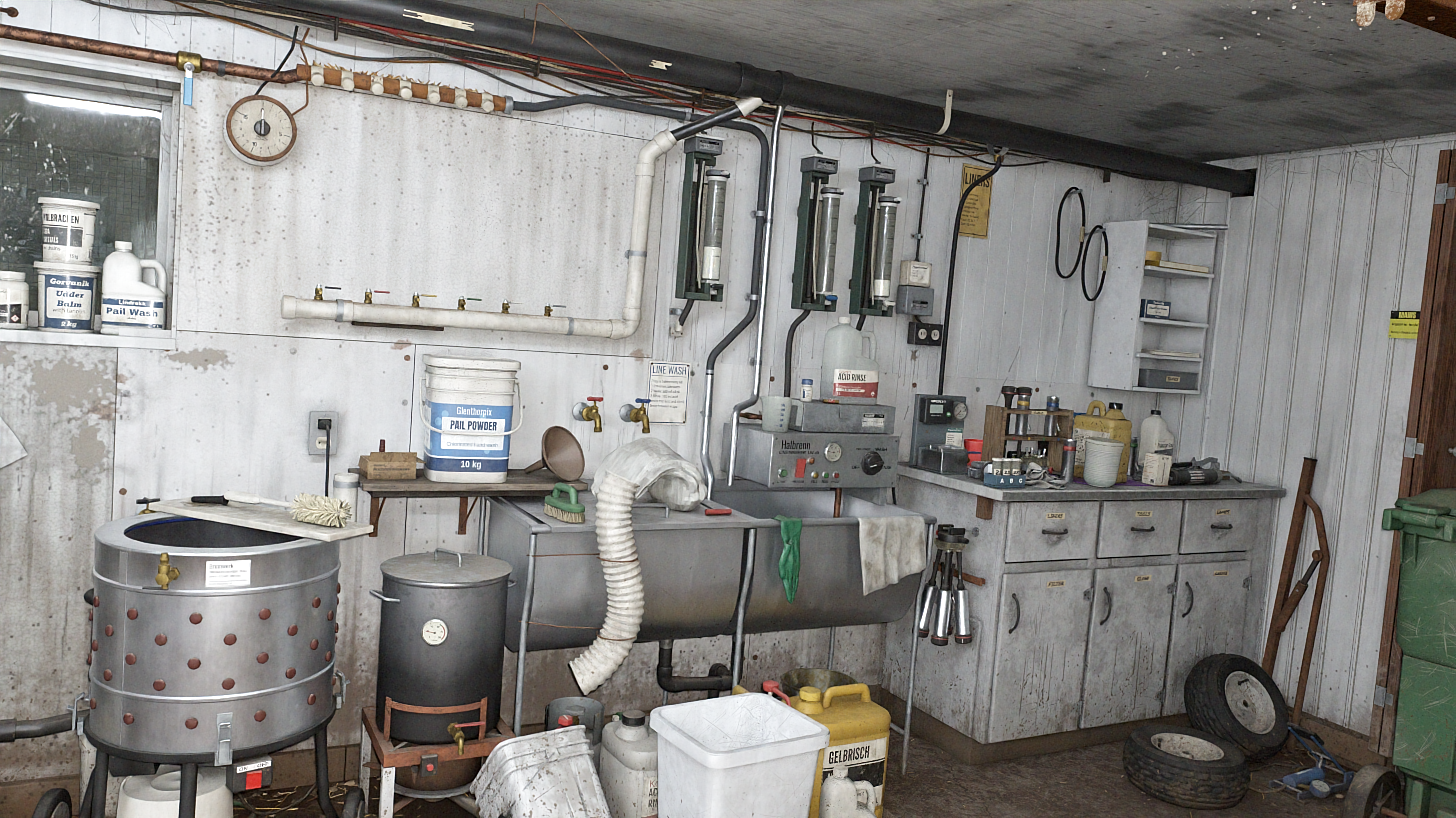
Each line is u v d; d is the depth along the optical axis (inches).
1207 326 171.22
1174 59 116.80
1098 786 137.22
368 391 120.46
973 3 103.01
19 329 105.82
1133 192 174.04
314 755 120.62
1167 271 165.68
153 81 108.98
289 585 91.46
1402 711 121.01
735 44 124.22
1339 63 113.59
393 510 123.06
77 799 109.88
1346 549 151.75
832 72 134.05
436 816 115.64
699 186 132.57
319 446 116.89
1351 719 150.28
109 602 88.58
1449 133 141.35
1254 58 114.13
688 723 96.96
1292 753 153.68
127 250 110.15
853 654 156.43
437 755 104.12
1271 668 157.85
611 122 130.89
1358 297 151.44
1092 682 145.58
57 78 107.92
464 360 114.37
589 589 112.88
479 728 107.08
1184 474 152.60
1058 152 148.07
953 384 160.31
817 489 148.60
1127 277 166.59
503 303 123.42
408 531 124.14
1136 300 164.89
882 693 157.86
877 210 147.59
